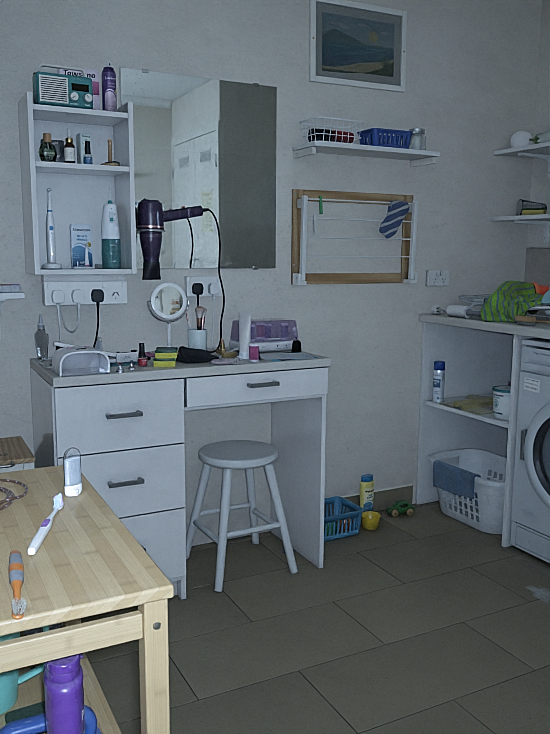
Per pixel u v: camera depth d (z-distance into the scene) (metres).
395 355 3.227
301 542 2.804
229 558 2.776
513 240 3.457
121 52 2.498
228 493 2.527
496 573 2.663
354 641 2.189
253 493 2.821
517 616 2.348
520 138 3.239
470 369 3.419
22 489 1.125
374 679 1.995
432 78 3.111
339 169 2.962
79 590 0.792
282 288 2.917
